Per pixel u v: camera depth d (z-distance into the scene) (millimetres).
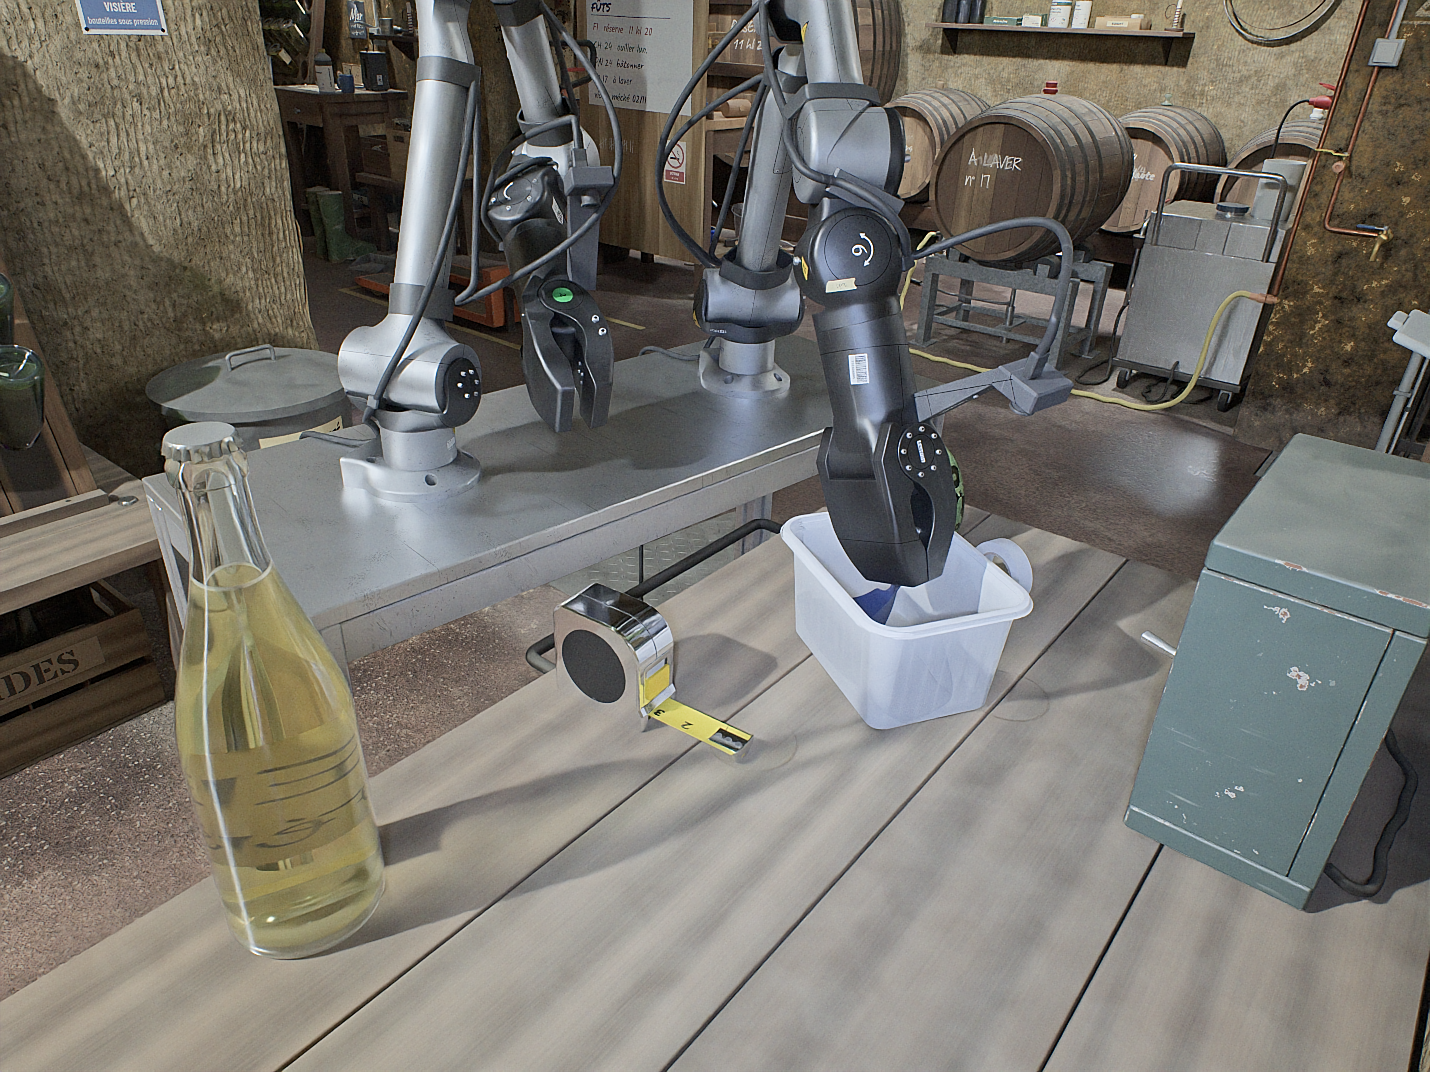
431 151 812
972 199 4042
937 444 717
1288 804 575
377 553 786
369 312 4767
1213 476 3360
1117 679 807
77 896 1559
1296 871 587
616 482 918
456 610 798
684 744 718
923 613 886
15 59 1837
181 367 2133
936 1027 524
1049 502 3137
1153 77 5821
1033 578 949
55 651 1779
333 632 724
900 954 564
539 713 744
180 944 555
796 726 740
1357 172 3149
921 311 4528
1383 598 505
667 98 4781
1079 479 3302
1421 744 747
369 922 572
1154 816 637
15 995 525
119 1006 521
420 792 666
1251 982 556
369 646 753
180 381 2054
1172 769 615
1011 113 3798
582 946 562
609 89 4988
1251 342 3736
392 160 5492
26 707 1810
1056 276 4159
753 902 593
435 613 785
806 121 678
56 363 2052
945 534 731
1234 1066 511
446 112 809
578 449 983
